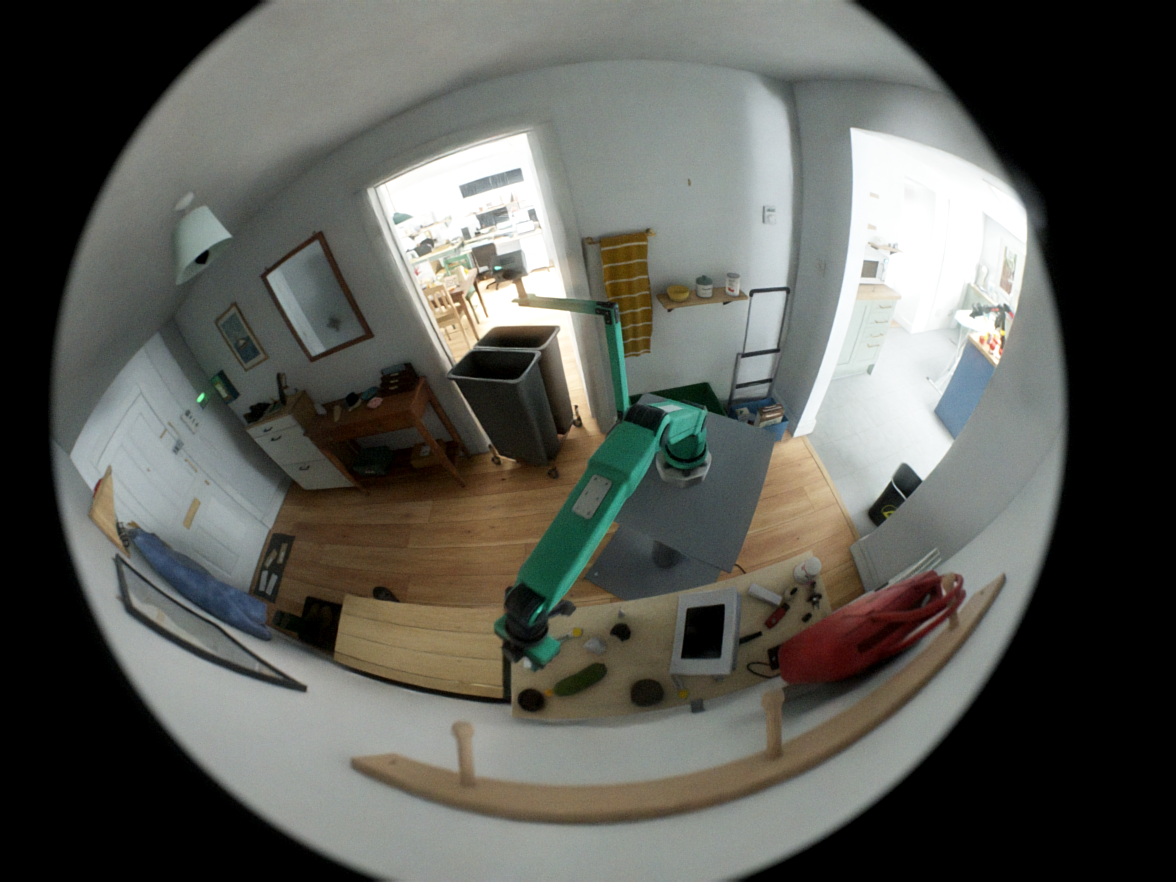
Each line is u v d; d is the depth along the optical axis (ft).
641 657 1.933
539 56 2.117
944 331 6.726
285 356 5.575
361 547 6.402
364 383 6.314
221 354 5.179
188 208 1.141
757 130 2.954
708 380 6.632
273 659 1.512
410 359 5.976
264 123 1.031
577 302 2.619
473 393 5.691
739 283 4.599
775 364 5.796
